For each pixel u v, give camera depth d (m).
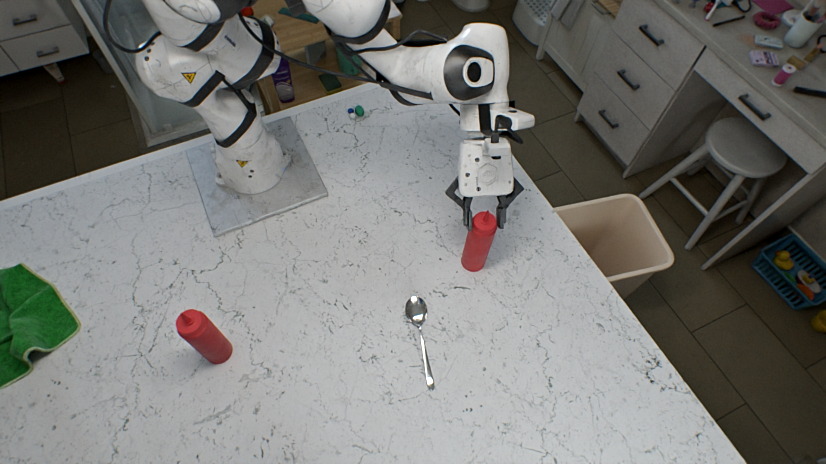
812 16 1.586
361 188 1.206
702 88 1.978
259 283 1.074
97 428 0.919
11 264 1.089
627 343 1.016
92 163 2.393
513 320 1.038
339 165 1.242
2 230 1.133
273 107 1.824
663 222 2.264
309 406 0.944
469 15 3.007
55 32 2.190
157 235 1.132
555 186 2.359
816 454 1.769
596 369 0.988
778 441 1.790
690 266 2.150
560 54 2.622
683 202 2.322
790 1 1.804
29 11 2.083
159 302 1.048
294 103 1.953
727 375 1.909
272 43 0.910
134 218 1.154
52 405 0.939
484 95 0.853
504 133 0.914
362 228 1.148
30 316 1.000
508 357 0.998
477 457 0.903
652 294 2.079
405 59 0.847
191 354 0.993
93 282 1.070
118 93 2.634
